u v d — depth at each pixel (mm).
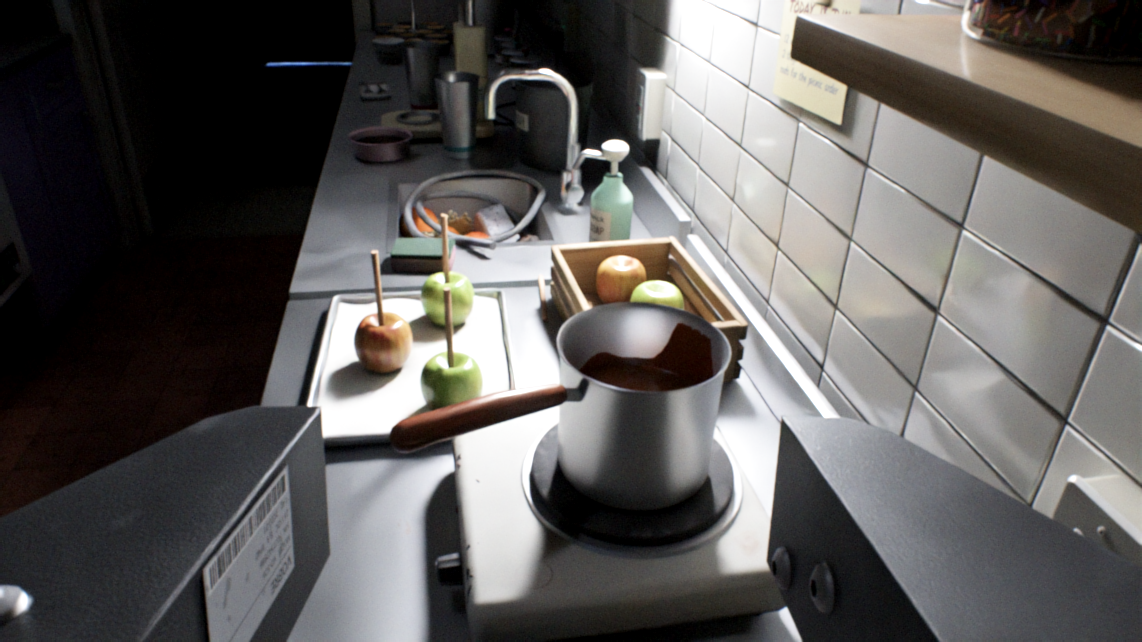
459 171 1631
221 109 5323
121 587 74
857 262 799
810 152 882
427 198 1558
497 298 1167
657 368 760
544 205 1517
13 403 2397
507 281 1238
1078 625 72
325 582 706
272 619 99
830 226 849
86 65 2965
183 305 2962
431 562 731
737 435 913
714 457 747
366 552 739
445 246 1057
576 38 2099
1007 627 72
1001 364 605
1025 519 92
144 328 2808
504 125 1940
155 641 69
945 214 661
